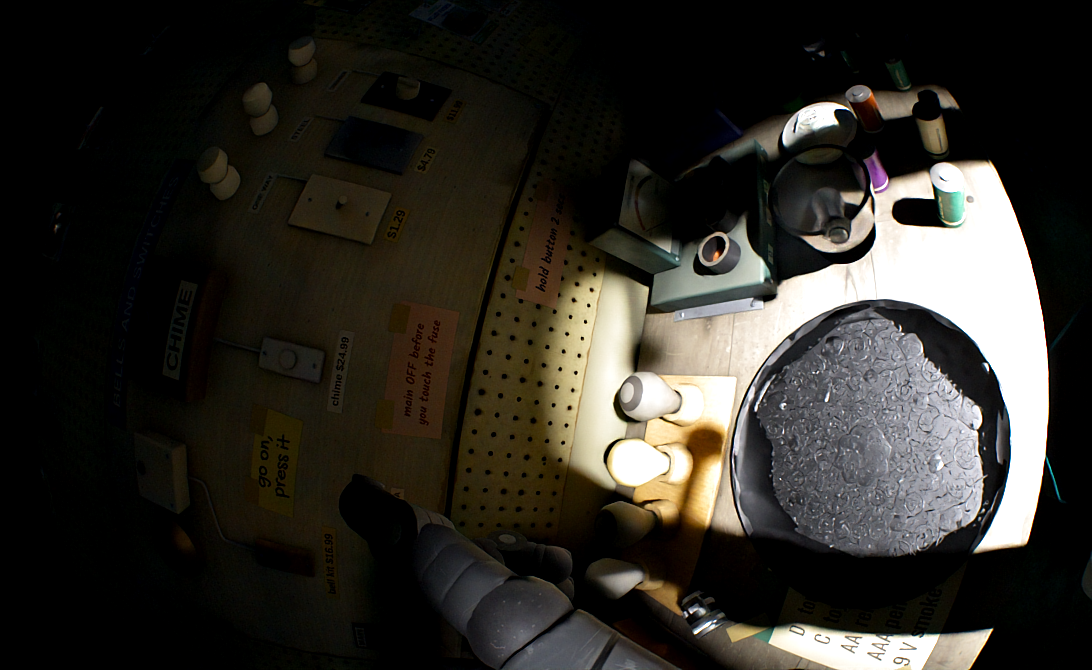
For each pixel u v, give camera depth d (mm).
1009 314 107
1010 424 98
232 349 203
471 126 345
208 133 126
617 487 501
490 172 365
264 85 131
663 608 355
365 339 295
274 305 233
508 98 370
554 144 434
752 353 351
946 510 135
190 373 147
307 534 242
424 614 51
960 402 146
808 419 275
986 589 71
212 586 138
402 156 296
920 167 174
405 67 278
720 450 352
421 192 320
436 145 323
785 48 317
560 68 435
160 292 113
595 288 474
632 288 533
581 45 459
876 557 176
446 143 330
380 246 299
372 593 275
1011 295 104
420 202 320
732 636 261
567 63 443
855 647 150
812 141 272
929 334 179
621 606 418
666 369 470
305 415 255
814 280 294
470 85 336
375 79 259
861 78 211
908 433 185
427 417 332
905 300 203
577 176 457
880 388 216
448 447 344
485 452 385
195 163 127
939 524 136
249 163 184
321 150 241
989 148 329
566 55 440
